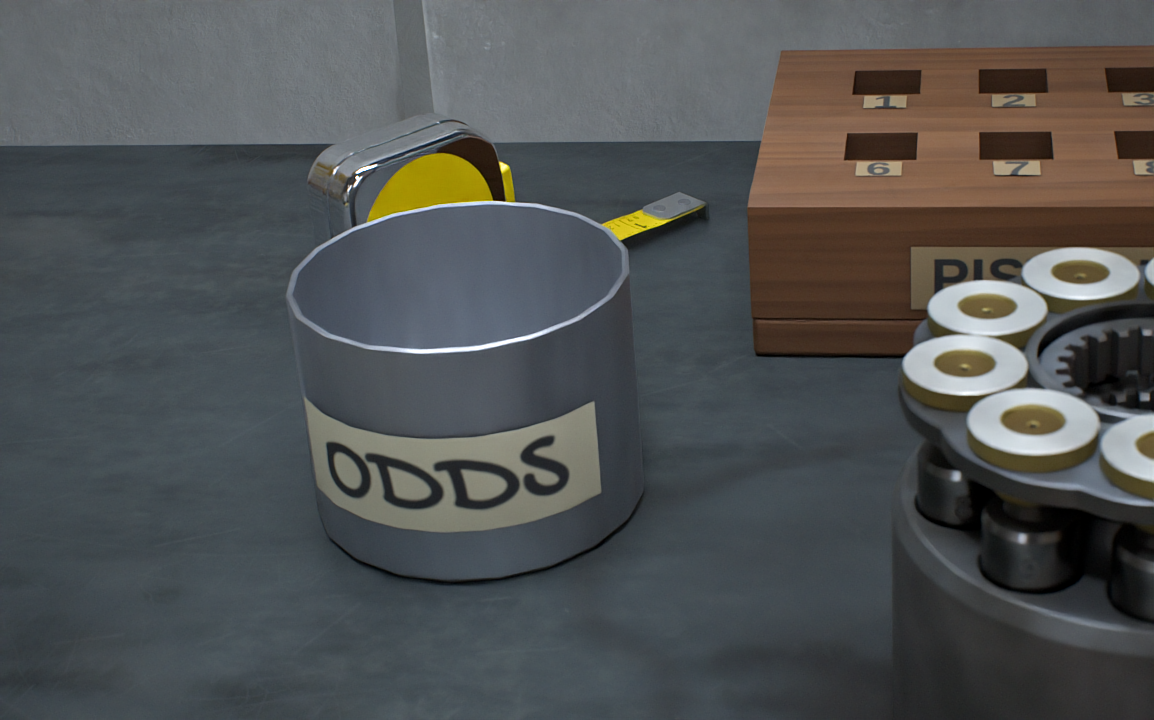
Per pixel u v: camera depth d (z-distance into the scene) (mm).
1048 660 380
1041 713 386
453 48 738
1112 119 598
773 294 575
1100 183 561
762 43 720
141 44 756
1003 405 384
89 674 477
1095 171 568
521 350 473
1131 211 548
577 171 706
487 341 556
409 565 498
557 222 532
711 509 518
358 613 490
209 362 605
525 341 472
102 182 728
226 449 561
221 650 482
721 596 486
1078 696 381
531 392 478
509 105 744
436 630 482
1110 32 700
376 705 459
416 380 473
